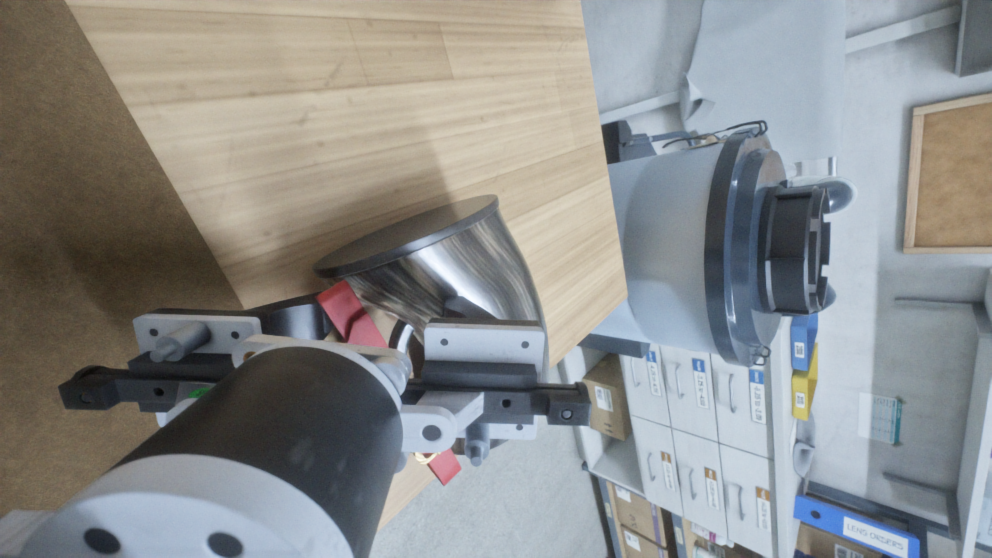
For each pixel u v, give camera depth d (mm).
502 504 1651
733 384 1234
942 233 1114
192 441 69
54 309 153
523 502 1750
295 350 103
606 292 463
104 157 162
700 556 1808
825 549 1550
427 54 273
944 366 1235
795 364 1187
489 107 317
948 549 1427
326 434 81
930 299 1197
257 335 119
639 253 506
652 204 502
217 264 190
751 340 494
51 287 153
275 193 209
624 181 556
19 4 144
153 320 132
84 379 127
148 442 72
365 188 245
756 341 494
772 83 1159
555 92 378
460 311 180
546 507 1876
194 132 184
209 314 137
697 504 1540
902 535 1184
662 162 539
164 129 176
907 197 1128
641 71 1508
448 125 288
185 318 133
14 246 146
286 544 61
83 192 158
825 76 1079
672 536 1996
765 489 1302
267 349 107
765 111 1202
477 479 1541
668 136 1065
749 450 1287
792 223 444
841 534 1271
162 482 60
